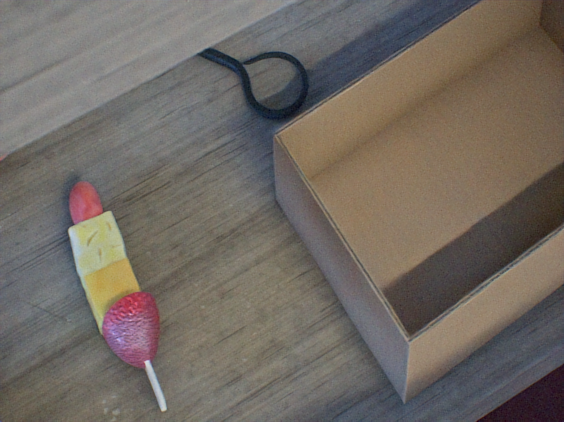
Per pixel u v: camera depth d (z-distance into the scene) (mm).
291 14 799
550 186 727
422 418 663
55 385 680
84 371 683
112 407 672
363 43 786
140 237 723
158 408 671
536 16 778
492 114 753
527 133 745
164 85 776
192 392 675
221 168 744
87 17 204
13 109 208
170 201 734
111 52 211
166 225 726
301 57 782
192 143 754
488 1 736
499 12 750
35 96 209
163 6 211
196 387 676
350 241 713
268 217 727
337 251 670
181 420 667
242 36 792
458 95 760
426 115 754
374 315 656
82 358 687
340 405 668
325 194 729
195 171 744
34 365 686
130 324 664
